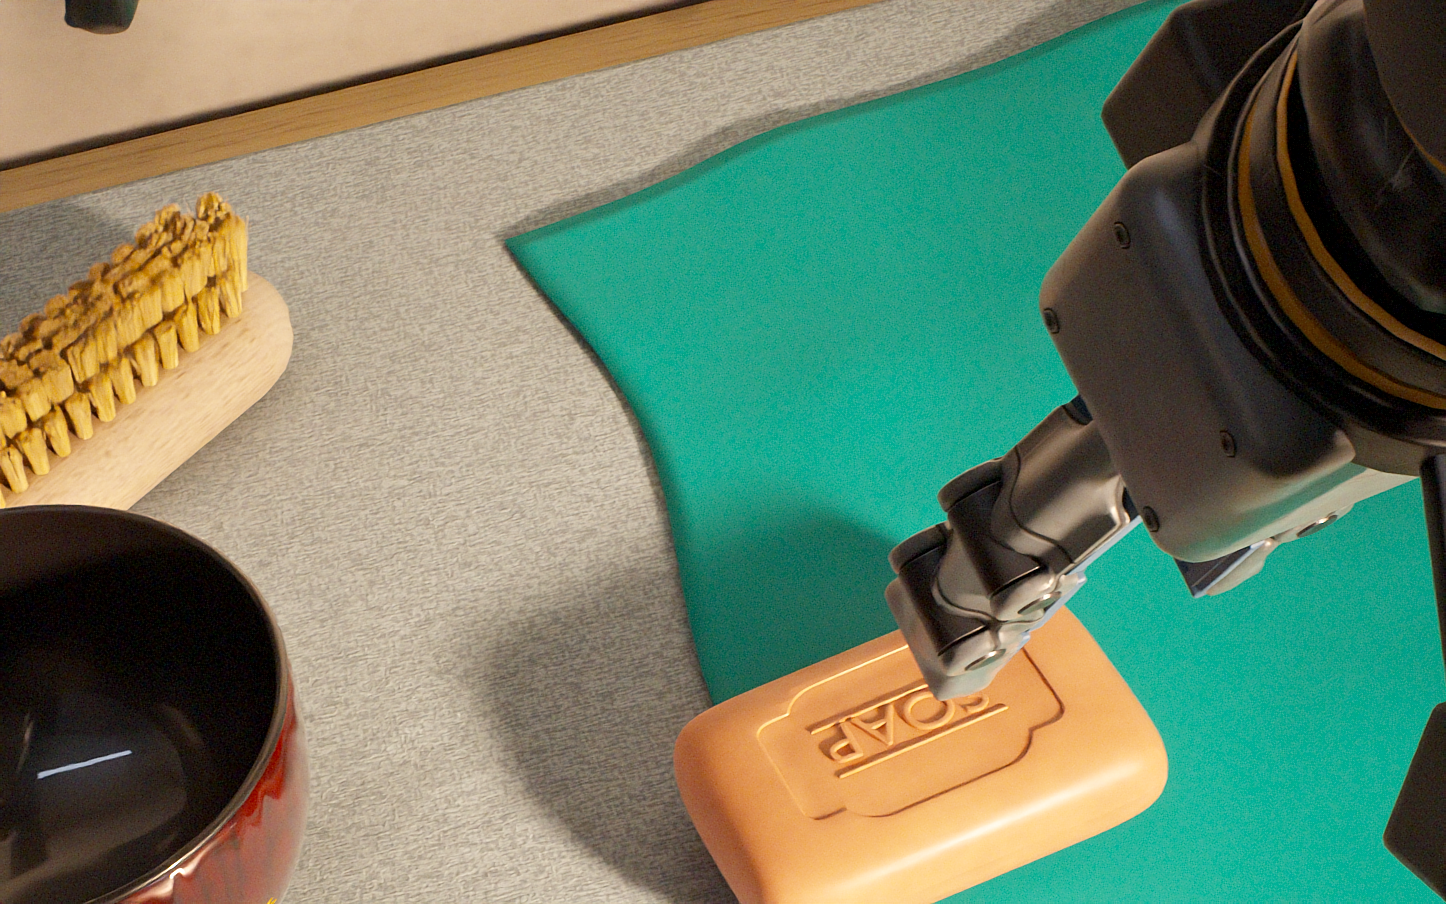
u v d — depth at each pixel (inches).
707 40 39.74
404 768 33.23
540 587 34.40
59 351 34.77
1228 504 21.90
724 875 31.24
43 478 34.75
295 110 39.94
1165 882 31.21
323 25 39.60
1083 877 31.37
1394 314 20.53
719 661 33.39
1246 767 31.89
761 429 35.17
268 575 34.97
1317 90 20.00
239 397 35.77
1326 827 31.36
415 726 33.53
